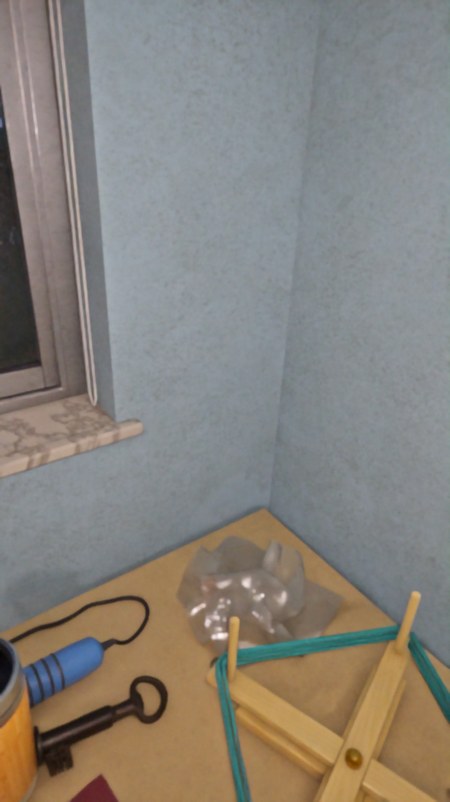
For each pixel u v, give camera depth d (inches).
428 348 23.72
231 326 28.67
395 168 22.76
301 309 30.02
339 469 30.86
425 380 24.29
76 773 20.35
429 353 23.74
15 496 24.84
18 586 27.24
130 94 20.36
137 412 27.19
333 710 23.05
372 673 23.98
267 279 28.83
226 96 22.83
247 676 22.87
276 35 23.05
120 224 22.34
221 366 29.48
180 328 26.60
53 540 27.37
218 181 24.36
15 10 20.18
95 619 26.71
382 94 22.37
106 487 28.06
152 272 24.26
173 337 26.57
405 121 21.82
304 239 28.39
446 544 25.74
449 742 22.06
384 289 24.88
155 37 20.04
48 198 23.78
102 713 21.58
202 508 33.76
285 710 21.58
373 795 19.19
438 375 23.65
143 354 25.89
